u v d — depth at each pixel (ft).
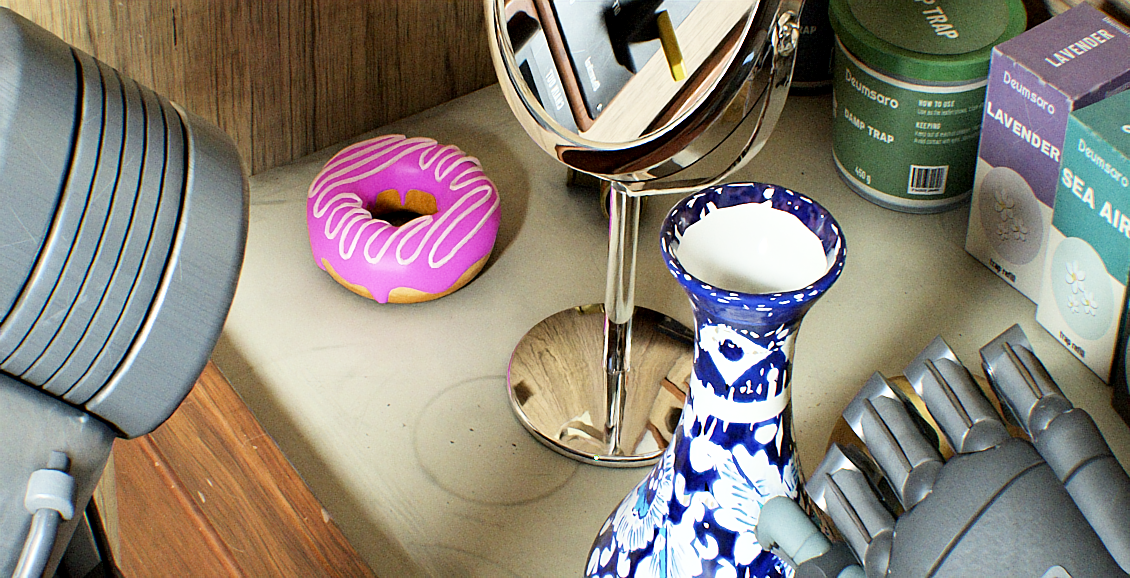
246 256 3.967
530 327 3.855
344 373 3.747
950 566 2.615
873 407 2.827
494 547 3.461
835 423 3.704
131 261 1.816
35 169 1.768
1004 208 3.947
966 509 2.621
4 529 1.826
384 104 4.272
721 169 4.219
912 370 2.824
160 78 3.950
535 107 3.428
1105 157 3.674
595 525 3.506
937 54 3.981
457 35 4.307
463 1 4.281
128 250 1.814
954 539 2.619
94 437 1.875
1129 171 3.634
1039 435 2.639
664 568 2.986
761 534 2.860
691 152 3.265
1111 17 3.951
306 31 4.094
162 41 3.921
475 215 3.885
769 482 2.943
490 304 3.896
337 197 3.888
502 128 4.288
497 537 3.477
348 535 3.468
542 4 3.451
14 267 1.773
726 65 3.205
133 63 3.905
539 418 3.654
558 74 3.414
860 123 4.094
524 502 3.537
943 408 2.756
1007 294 3.975
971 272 4.018
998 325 3.910
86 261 1.797
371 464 3.587
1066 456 2.612
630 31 3.334
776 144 4.286
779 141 4.294
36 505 1.824
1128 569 2.556
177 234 1.843
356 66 4.195
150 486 3.953
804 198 2.917
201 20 3.950
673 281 3.964
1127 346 3.686
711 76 3.228
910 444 2.740
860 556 2.737
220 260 1.861
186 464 3.638
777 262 2.927
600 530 3.151
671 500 2.986
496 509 3.523
